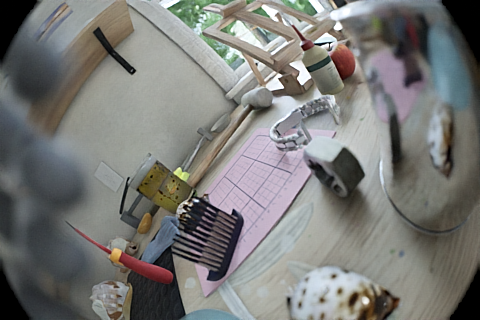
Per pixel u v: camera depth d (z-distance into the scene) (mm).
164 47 418
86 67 270
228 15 315
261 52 283
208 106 549
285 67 270
